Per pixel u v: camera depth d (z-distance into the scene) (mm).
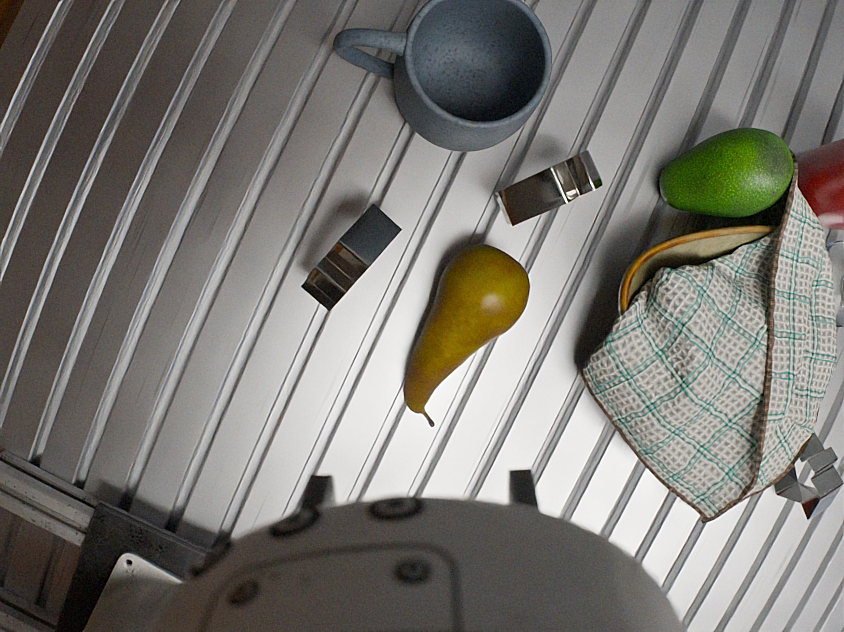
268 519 467
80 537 424
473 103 444
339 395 475
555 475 485
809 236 410
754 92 484
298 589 64
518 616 59
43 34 417
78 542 425
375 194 464
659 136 468
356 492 484
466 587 63
